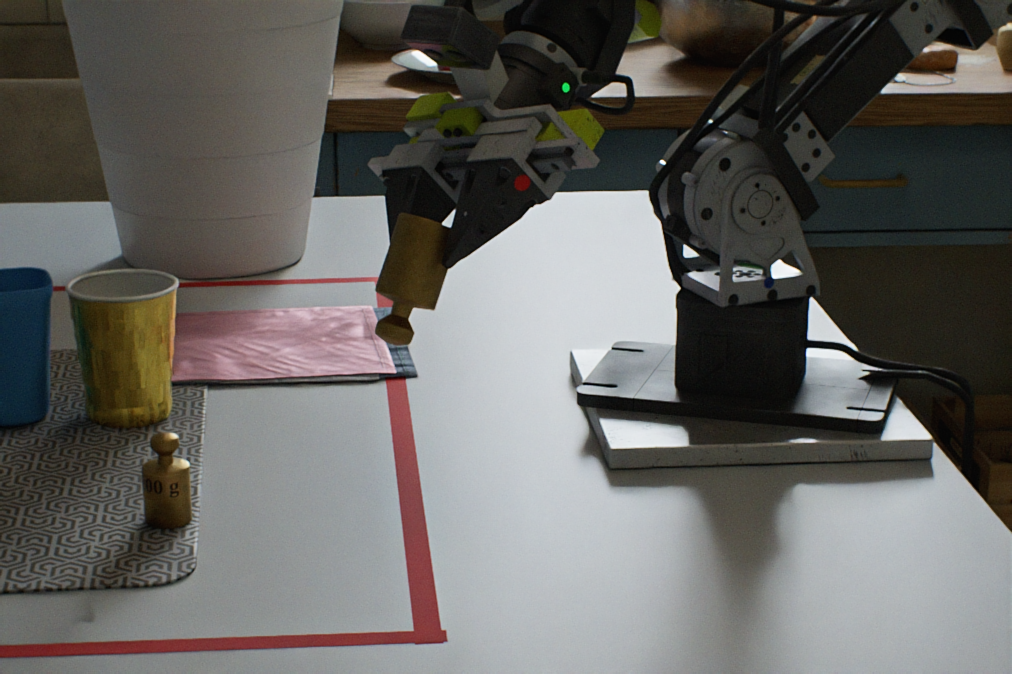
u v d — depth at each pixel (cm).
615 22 130.0
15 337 139.1
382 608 114.1
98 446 138.3
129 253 181.5
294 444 139.3
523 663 107.5
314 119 179.1
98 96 175.4
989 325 329.1
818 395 141.5
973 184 260.2
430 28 122.5
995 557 121.0
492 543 122.9
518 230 196.2
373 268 182.9
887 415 140.5
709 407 139.6
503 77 126.8
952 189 260.2
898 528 125.2
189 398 147.9
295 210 181.0
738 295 138.6
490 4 128.2
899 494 130.6
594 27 130.3
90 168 260.3
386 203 129.6
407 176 128.8
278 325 164.6
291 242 182.0
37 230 196.0
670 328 165.4
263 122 174.1
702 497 130.1
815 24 143.0
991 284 327.1
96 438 139.8
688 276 142.5
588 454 137.5
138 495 129.7
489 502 129.3
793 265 324.1
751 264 145.1
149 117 172.7
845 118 138.3
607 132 255.3
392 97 248.4
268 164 176.2
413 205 127.6
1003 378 332.0
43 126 258.4
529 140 122.1
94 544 122.2
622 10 130.3
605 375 145.6
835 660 107.9
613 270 182.3
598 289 176.4
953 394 332.3
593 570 119.1
